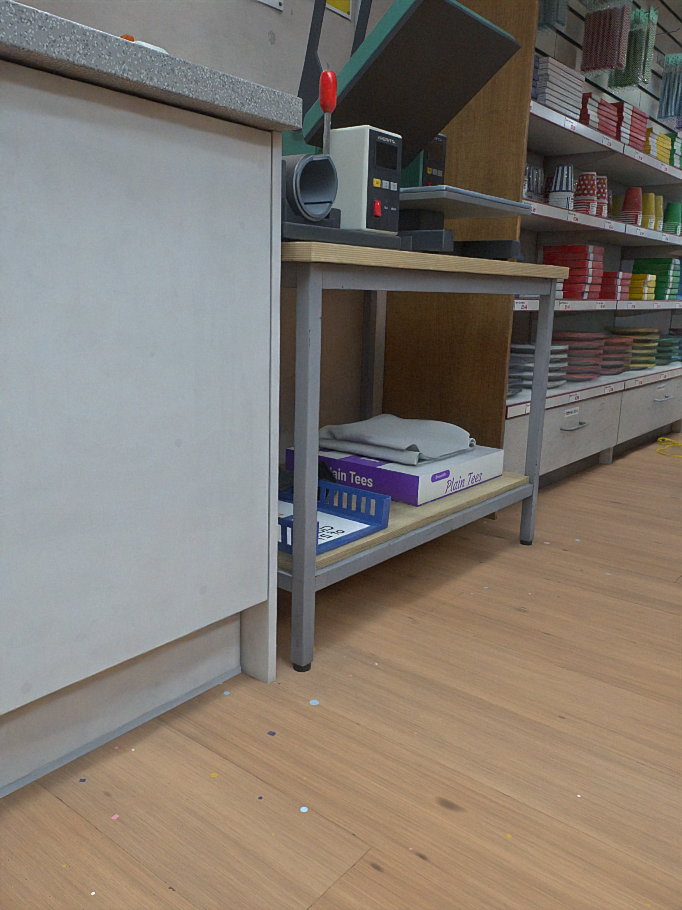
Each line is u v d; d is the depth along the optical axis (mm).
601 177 2705
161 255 960
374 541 1437
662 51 3781
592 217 2570
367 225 1364
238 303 1075
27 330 837
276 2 1802
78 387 897
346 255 1185
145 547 1012
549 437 2433
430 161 1949
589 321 3615
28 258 826
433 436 1943
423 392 2296
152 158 929
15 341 829
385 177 1384
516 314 3002
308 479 1229
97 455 932
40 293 843
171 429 1016
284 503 1630
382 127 1712
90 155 865
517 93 1982
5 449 839
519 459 2279
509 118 2004
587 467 2910
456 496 1747
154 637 1050
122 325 931
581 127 2480
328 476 1794
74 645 950
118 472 960
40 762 1015
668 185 3625
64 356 877
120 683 1098
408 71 1578
